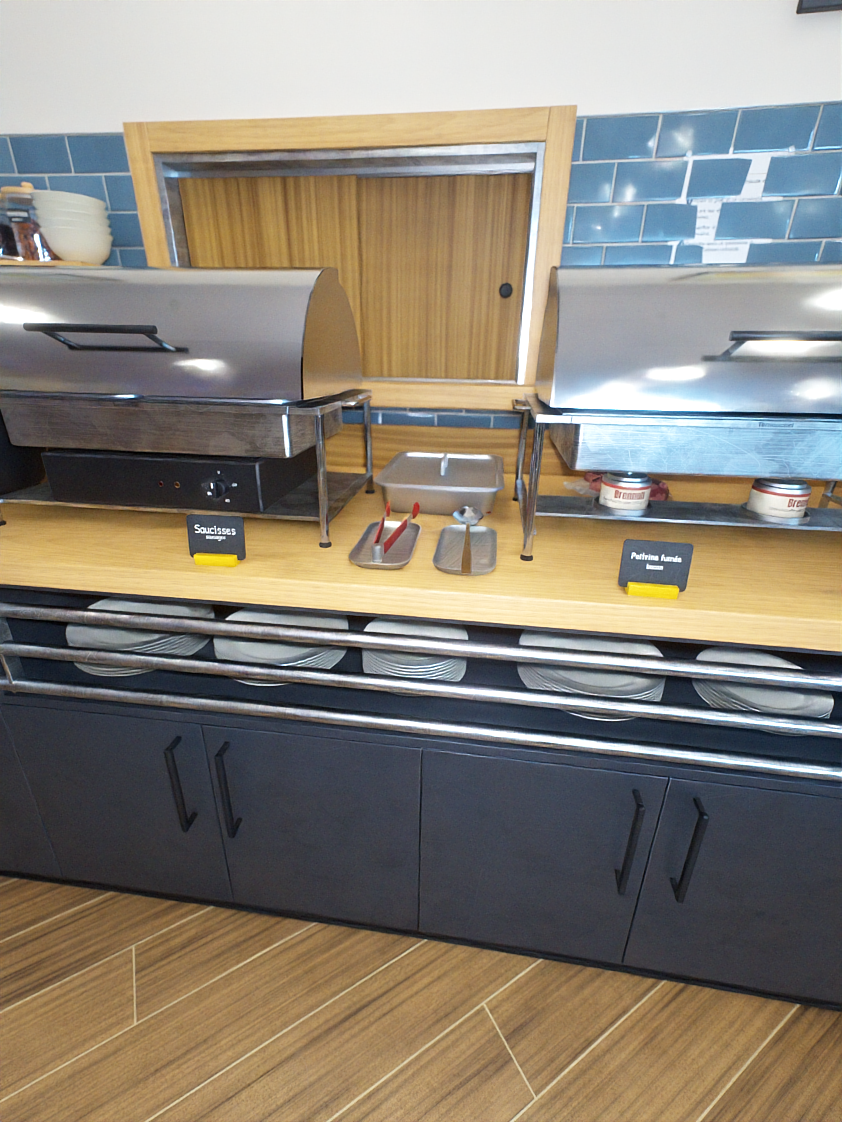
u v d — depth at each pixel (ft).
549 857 2.953
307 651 3.233
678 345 2.170
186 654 3.348
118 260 4.281
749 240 3.642
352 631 2.467
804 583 2.443
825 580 2.479
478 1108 2.868
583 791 2.732
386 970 3.468
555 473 4.406
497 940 3.298
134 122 3.870
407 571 2.509
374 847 3.128
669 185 3.586
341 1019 3.221
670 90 3.411
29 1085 2.952
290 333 2.387
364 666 3.176
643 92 3.433
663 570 2.273
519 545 2.858
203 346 2.435
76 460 2.862
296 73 3.650
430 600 2.334
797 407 2.144
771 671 2.221
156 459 2.795
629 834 2.802
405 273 4.277
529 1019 3.235
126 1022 3.206
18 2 3.730
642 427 2.396
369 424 3.600
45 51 3.816
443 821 2.963
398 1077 2.979
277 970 3.462
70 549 2.717
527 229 4.042
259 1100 2.889
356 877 3.257
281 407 2.519
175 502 2.878
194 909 3.823
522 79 3.491
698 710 2.347
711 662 2.268
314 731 2.835
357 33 3.521
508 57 3.459
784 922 2.886
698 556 2.741
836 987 3.020
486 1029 3.185
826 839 2.627
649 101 3.446
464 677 3.264
